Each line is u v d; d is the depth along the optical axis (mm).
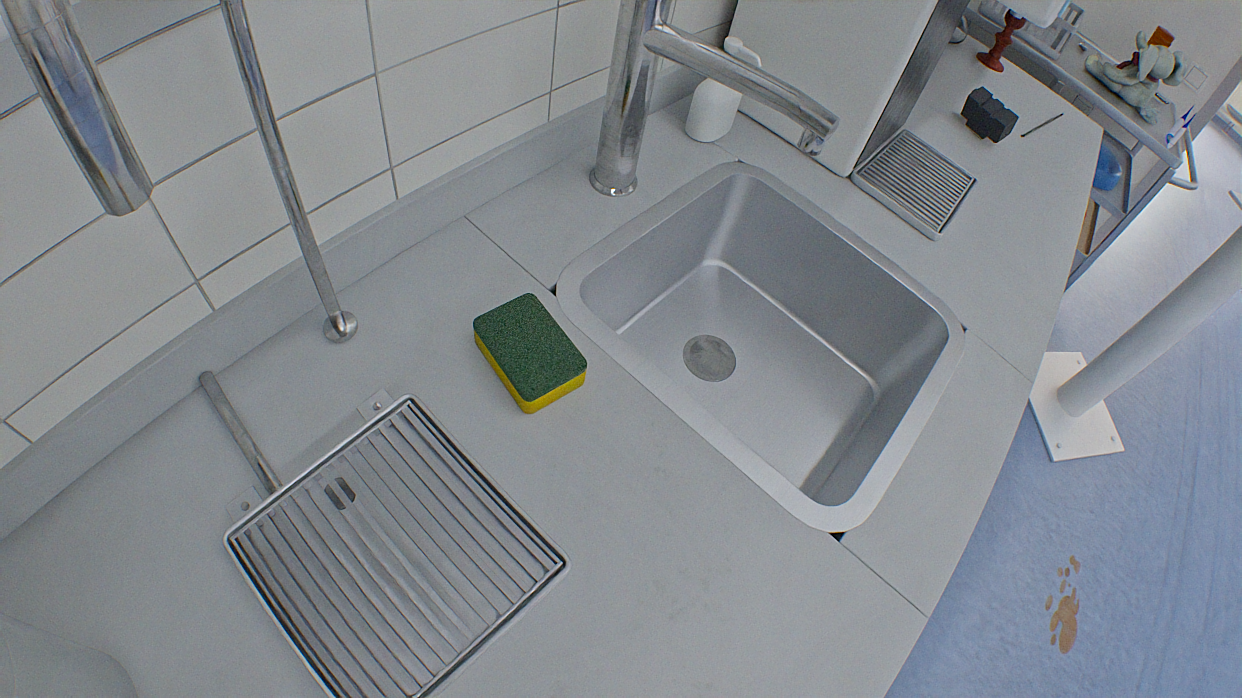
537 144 632
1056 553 1443
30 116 230
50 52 78
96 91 93
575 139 681
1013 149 926
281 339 500
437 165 550
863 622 431
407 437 453
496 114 565
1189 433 1806
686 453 499
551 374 487
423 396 492
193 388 453
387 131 473
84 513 372
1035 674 1228
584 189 667
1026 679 1220
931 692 1192
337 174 460
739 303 809
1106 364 1557
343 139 441
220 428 442
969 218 767
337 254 505
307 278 493
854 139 705
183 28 279
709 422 518
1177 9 1232
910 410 557
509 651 388
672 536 456
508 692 371
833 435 710
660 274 750
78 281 315
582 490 467
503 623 396
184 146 331
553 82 597
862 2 589
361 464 447
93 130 96
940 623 1297
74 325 329
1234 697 1174
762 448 686
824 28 642
